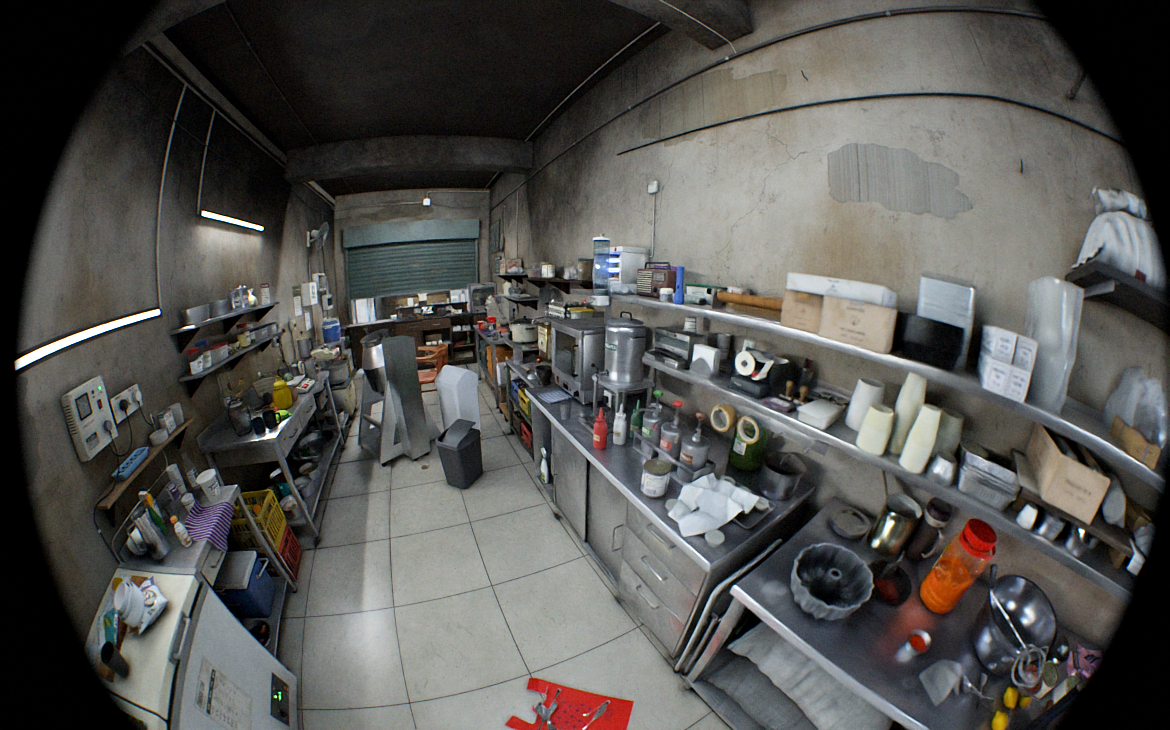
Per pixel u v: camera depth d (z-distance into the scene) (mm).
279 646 780
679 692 999
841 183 884
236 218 1392
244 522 1007
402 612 1295
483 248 6024
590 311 2472
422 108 2195
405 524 1963
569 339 2271
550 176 3142
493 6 1033
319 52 899
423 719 758
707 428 1742
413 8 871
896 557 714
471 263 5951
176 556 405
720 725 803
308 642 897
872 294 626
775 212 1186
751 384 1123
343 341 4193
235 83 648
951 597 414
